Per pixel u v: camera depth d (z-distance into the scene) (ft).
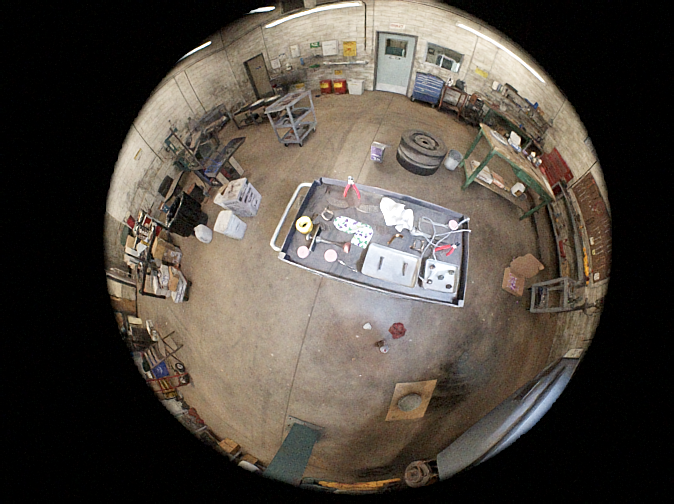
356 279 1.913
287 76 7.613
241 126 8.564
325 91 9.133
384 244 2.061
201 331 3.536
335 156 6.208
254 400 2.739
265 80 8.571
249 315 4.037
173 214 3.482
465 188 5.511
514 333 3.450
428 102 9.281
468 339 3.701
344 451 1.856
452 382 3.149
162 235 3.981
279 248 1.962
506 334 3.516
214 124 3.009
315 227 2.149
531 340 3.052
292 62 6.679
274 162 6.259
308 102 8.946
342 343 3.871
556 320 2.888
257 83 8.711
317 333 3.962
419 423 2.507
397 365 3.589
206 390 2.220
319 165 6.030
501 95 4.488
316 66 7.053
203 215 4.950
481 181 5.030
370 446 2.042
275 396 2.989
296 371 3.476
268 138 7.145
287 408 2.818
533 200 5.883
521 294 3.686
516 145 3.029
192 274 4.380
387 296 4.334
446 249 2.030
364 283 1.896
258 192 5.657
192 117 5.167
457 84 5.810
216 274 4.456
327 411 2.910
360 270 1.950
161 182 4.968
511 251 4.701
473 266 4.560
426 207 2.245
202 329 3.581
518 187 4.430
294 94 4.513
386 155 6.226
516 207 5.530
